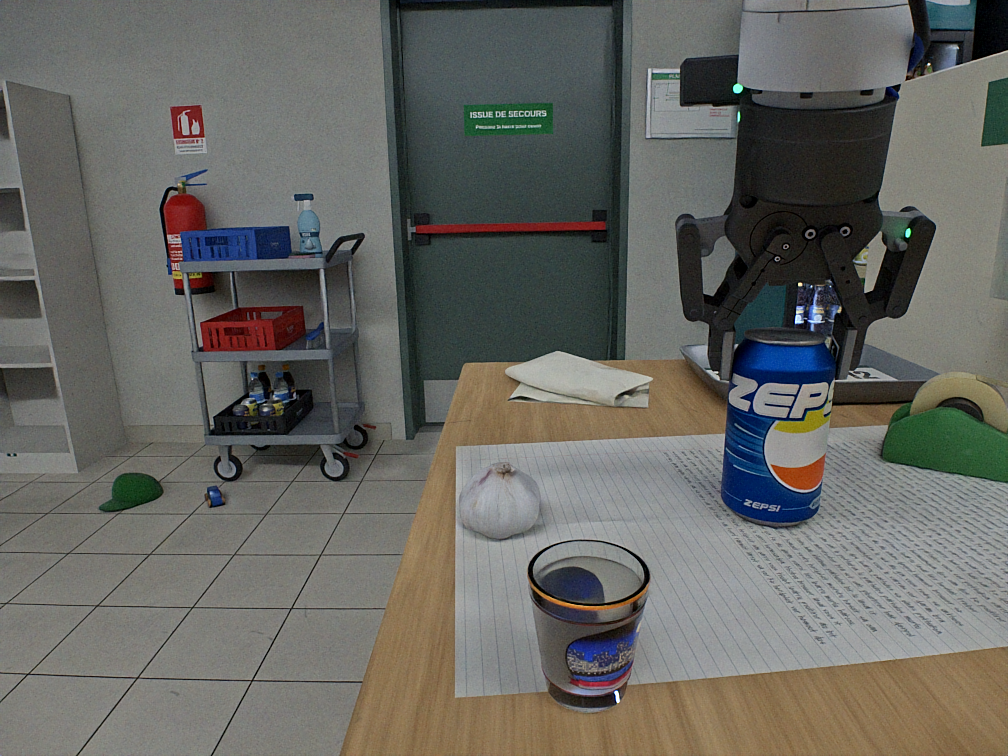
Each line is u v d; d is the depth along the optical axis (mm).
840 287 352
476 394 708
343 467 2690
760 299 2604
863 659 283
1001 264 576
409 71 2934
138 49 2736
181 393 3146
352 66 2749
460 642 304
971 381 467
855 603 323
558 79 2936
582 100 2958
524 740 246
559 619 241
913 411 494
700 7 2669
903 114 721
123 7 2691
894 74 281
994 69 573
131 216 2925
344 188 2884
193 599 1886
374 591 1921
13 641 1685
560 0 2848
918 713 250
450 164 3040
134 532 2291
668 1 2665
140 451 3085
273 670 1587
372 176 2869
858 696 261
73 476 2793
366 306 3022
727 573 355
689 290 373
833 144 295
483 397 696
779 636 301
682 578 352
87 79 2769
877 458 507
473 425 608
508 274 3172
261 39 2723
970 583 335
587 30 2879
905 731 242
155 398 3154
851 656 285
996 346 585
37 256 2591
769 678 274
